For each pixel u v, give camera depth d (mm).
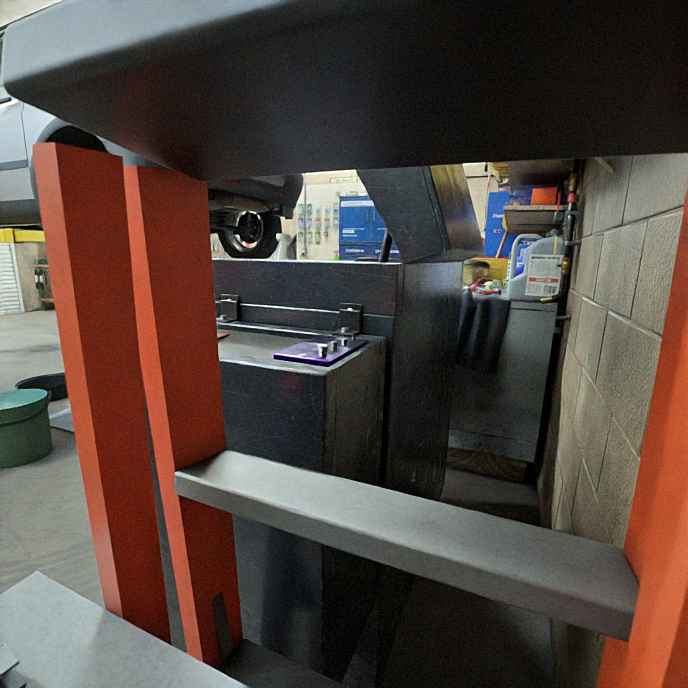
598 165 1286
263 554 537
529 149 217
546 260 1649
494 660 1101
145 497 294
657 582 155
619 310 864
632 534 269
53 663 254
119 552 278
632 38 127
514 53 140
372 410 621
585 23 123
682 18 115
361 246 4360
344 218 4371
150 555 308
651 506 239
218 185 2397
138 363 269
